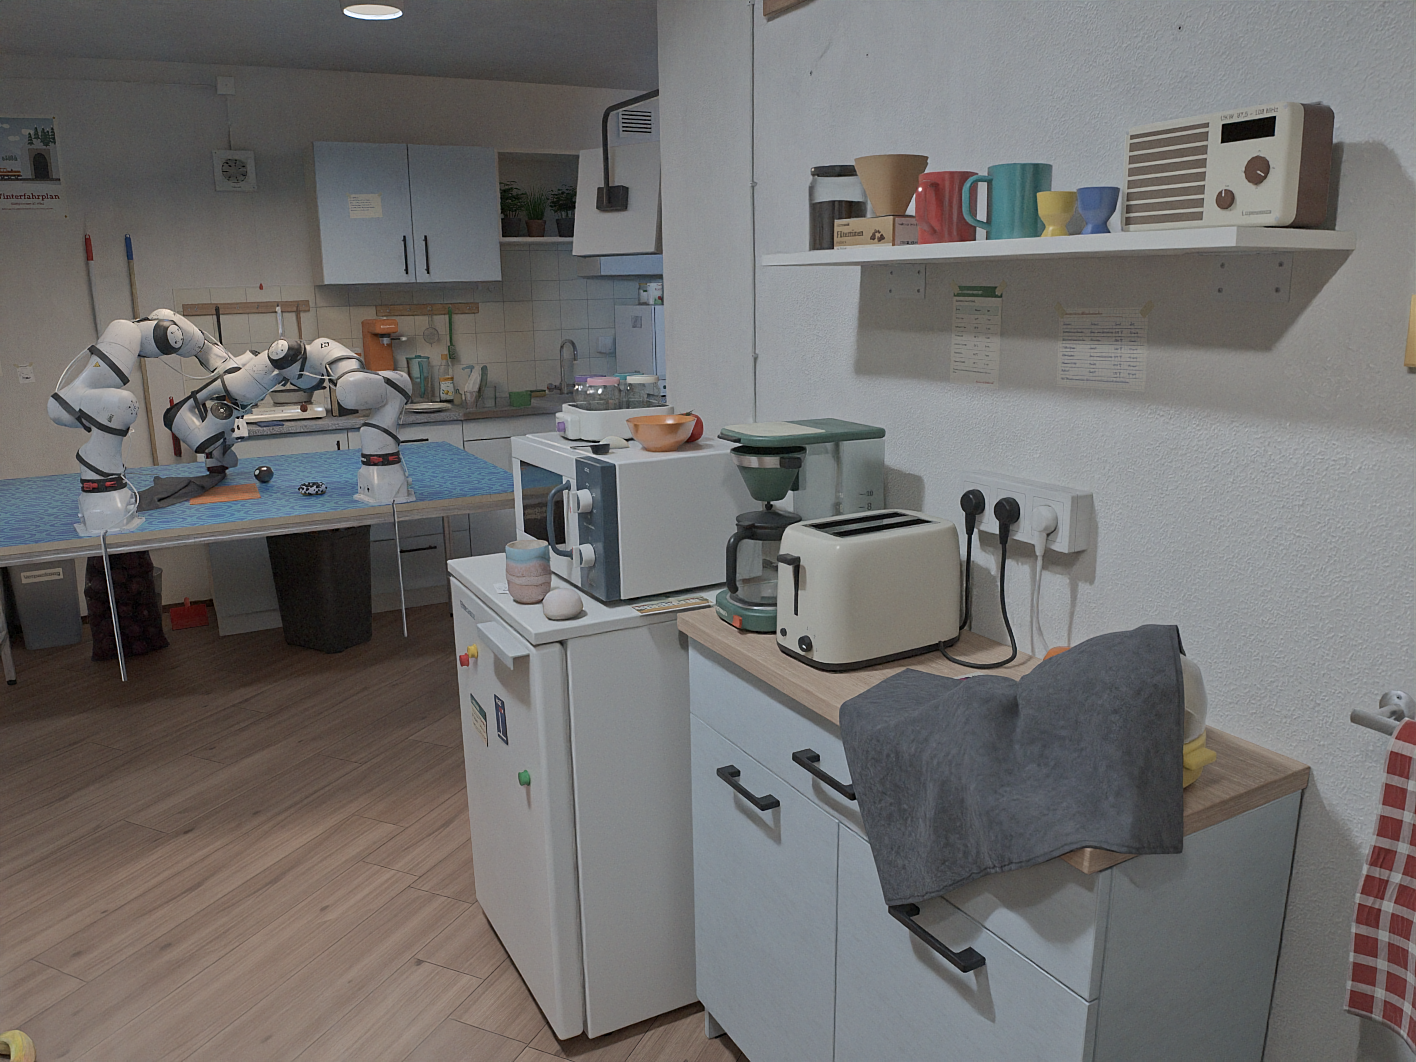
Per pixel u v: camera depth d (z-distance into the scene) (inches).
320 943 90.52
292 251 186.02
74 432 175.27
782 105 76.64
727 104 83.43
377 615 184.19
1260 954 47.40
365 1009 81.94
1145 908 42.24
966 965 46.74
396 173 179.92
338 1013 81.46
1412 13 38.41
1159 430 51.35
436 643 168.96
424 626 177.69
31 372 170.47
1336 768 45.15
